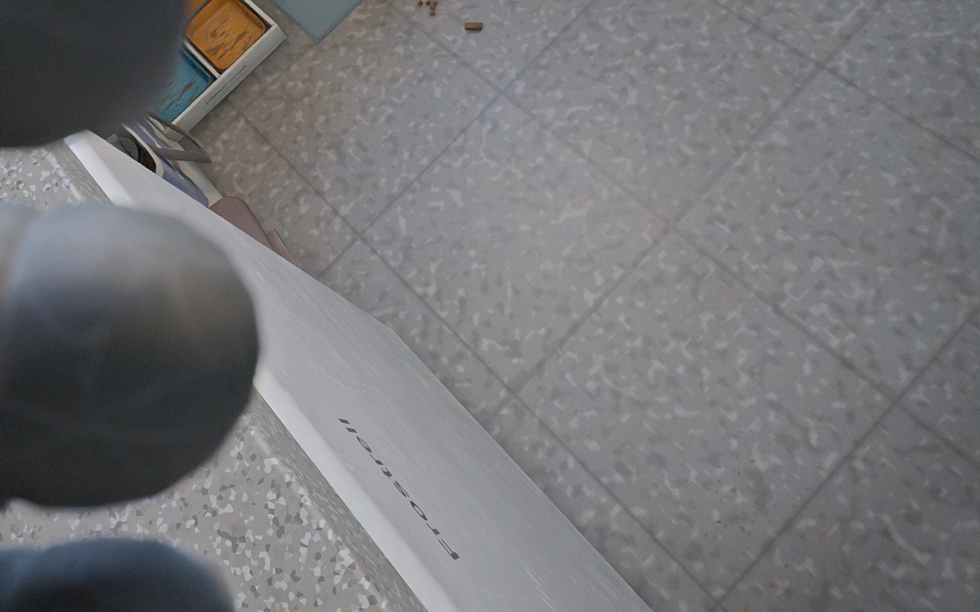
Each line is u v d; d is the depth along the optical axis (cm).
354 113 136.7
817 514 96.0
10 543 29.2
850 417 99.0
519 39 133.5
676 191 116.1
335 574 25.7
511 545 51.5
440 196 126.1
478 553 41.6
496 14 136.7
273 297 53.8
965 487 93.1
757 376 103.7
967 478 93.4
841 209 108.9
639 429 105.0
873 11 118.6
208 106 143.7
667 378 106.6
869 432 97.9
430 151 129.8
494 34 135.2
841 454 97.8
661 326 109.4
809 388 101.5
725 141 117.0
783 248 109.0
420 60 137.2
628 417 106.0
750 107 118.0
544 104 127.5
